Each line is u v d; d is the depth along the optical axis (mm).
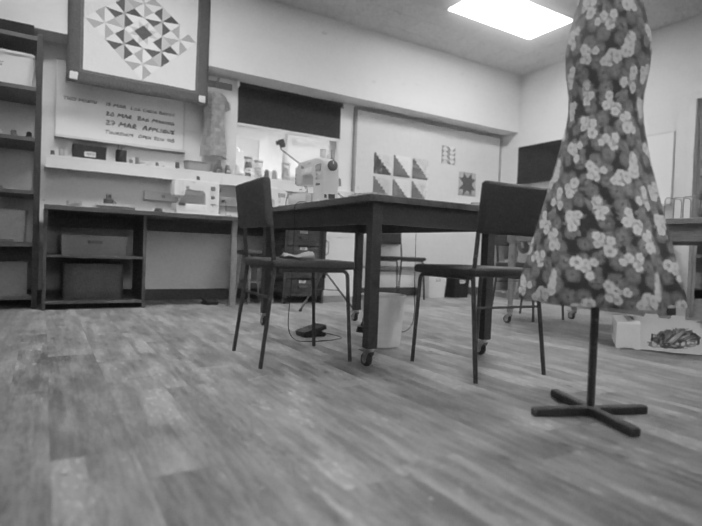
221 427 1445
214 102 4693
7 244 3617
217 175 4674
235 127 4916
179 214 4068
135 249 4324
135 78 4192
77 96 4210
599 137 1538
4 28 3622
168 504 1008
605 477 1209
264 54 4777
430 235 6167
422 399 1795
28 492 1035
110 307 3964
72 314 3518
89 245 3900
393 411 1648
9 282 3691
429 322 3793
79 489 1055
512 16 4918
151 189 4546
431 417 1602
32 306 3707
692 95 4792
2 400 1611
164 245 4621
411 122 5956
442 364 2374
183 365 2164
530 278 1643
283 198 4710
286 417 1551
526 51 5766
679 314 4850
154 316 3570
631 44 1521
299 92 5204
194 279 4771
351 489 1100
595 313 1674
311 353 2511
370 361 2254
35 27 3846
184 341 2697
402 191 5923
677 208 4896
